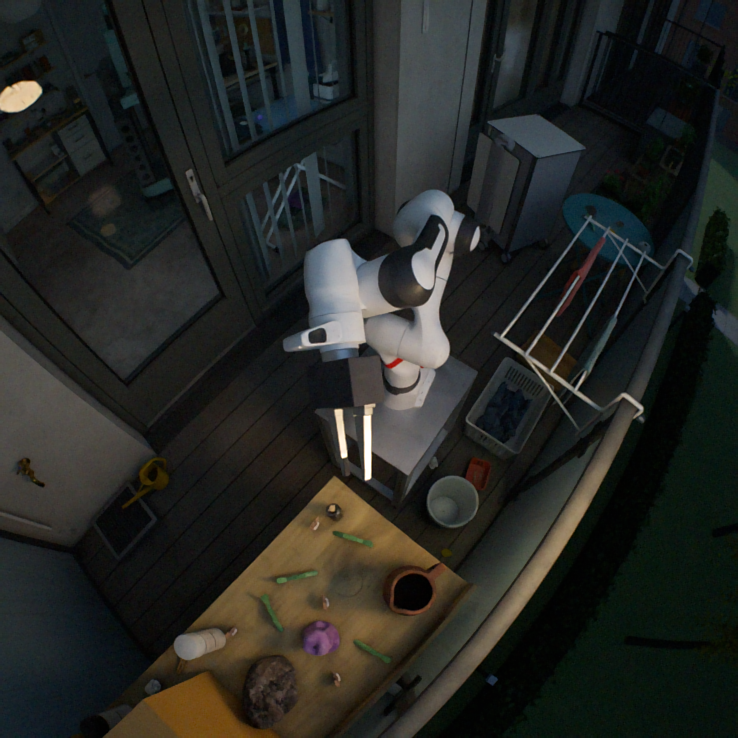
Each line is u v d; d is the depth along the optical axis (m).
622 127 3.809
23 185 3.030
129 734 0.516
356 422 0.645
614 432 0.923
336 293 0.631
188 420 2.146
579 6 2.763
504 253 2.575
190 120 1.228
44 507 1.481
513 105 3.164
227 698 0.805
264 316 2.421
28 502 1.377
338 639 0.912
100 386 1.658
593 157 3.368
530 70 2.962
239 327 2.295
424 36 1.567
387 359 1.189
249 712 0.738
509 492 1.935
